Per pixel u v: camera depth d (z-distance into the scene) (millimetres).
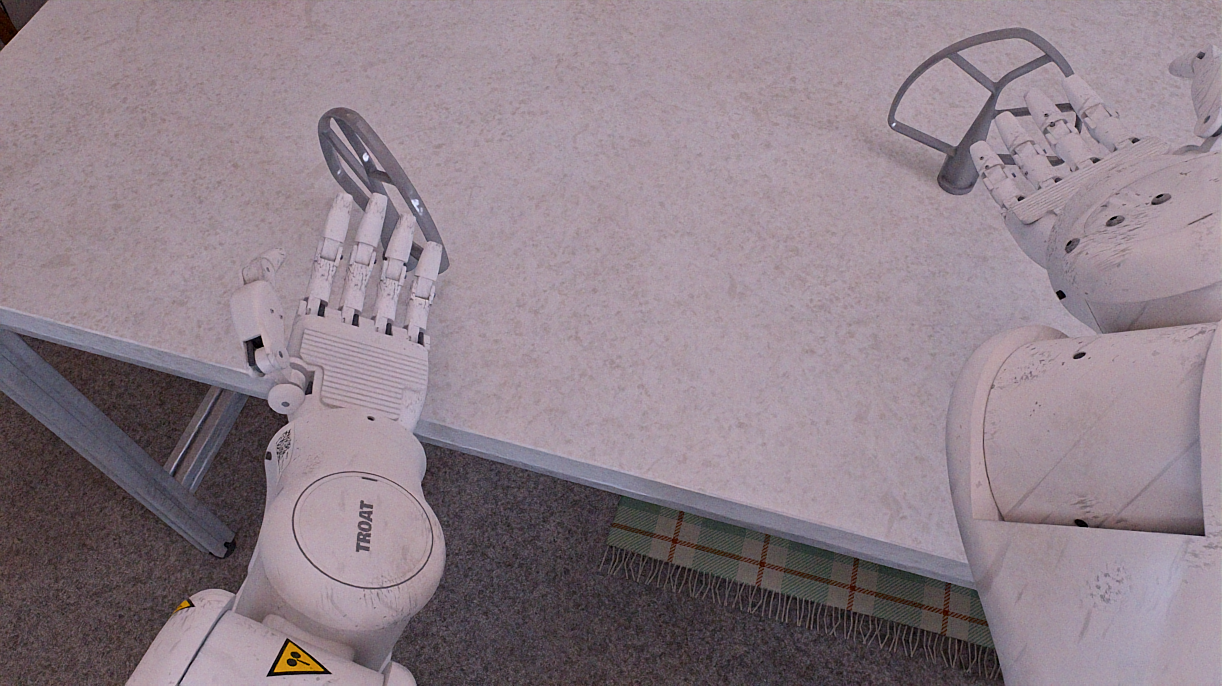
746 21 873
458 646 1334
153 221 755
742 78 832
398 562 372
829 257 723
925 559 606
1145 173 328
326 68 849
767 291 707
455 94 828
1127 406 252
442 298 709
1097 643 247
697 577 1380
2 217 761
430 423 657
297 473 395
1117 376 259
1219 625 225
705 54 850
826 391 659
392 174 600
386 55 857
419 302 559
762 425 646
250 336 452
